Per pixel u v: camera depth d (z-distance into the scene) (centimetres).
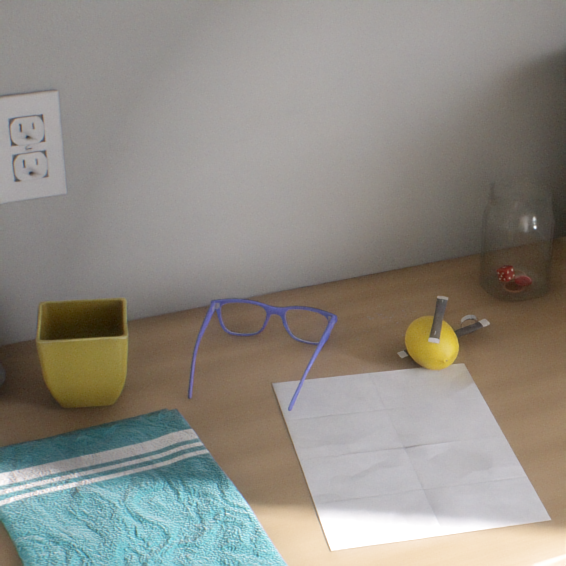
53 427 157.2
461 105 186.6
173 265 176.8
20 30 155.9
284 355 172.5
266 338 175.4
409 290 187.7
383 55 178.1
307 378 168.7
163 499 144.7
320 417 162.2
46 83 159.8
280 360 171.6
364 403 165.1
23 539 138.5
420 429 161.6
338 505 149.2
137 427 154.2
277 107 174.3
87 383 157.7
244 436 158.3
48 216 166.5
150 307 177.8
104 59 161.7
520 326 182.0
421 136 185.7
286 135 176.5
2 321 169.4
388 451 157.7
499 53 185.9
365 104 179.8
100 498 144.2
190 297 179.8
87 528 140.2
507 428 163.1
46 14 156.5
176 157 170.9
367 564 141.9
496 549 145.2
